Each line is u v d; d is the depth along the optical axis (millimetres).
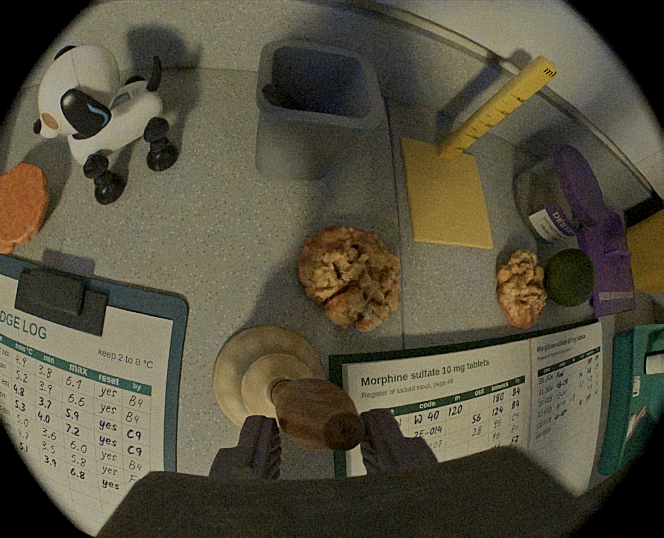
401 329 270
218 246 240
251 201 255
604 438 343
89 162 170
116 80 140
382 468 71
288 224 260
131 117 180
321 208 272
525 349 290
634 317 444
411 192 297
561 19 147
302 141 207
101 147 177
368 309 241
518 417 271
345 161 290
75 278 186
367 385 234
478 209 321
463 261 305
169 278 223
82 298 187
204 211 242
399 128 320
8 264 171
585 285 278
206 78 268
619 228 447
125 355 196
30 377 160
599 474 332
